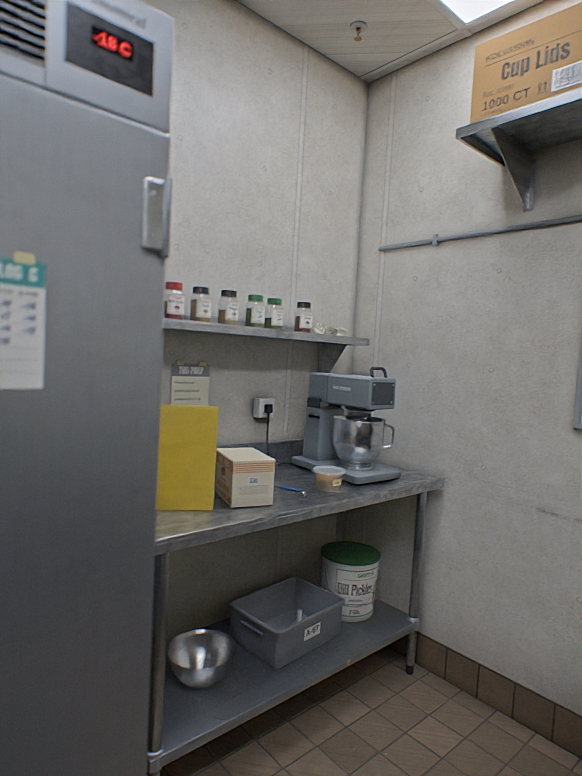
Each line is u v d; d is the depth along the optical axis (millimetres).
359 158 2585
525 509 1995
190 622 2138
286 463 2316
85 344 953
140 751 1103
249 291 2198
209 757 1753
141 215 1005
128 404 1019
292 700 2068
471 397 2165
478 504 2141
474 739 1907
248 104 2116
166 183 1014
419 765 1770
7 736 919
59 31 891
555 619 1912
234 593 2281
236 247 2135
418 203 2362
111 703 1049
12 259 860
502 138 1808
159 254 1037
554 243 1914
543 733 1937
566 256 1882
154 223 1007
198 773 1686
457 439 2214
